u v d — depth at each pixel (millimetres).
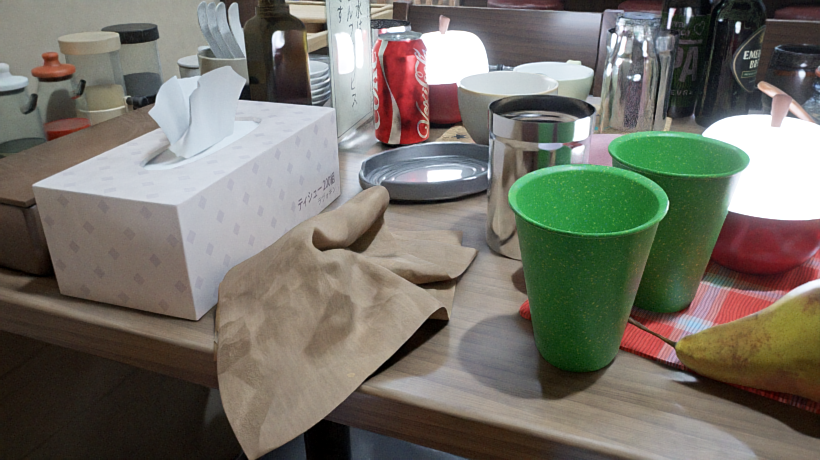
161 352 457
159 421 1057
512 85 781
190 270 451
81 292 491
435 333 449
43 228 477
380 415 404
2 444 802
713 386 396
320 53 4881
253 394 398
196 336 450
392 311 429
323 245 444
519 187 396
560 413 377
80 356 892
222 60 750
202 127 533
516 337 443
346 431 931
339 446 928
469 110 715
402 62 734
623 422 370
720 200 415
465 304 480
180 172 481
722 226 480
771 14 3005
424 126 777
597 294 369
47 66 696
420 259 504
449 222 602
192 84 535
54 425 869
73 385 888
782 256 475
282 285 413
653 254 438
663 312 461
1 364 785
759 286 491
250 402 397
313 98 887
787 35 1080
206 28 799
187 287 455
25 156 582
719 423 368
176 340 449
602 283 364
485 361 421
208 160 503
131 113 696
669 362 414
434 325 457
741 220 468
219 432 1212
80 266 481
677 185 407
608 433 363
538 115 561
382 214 543
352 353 423
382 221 545
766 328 372
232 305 440
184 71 894
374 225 541
